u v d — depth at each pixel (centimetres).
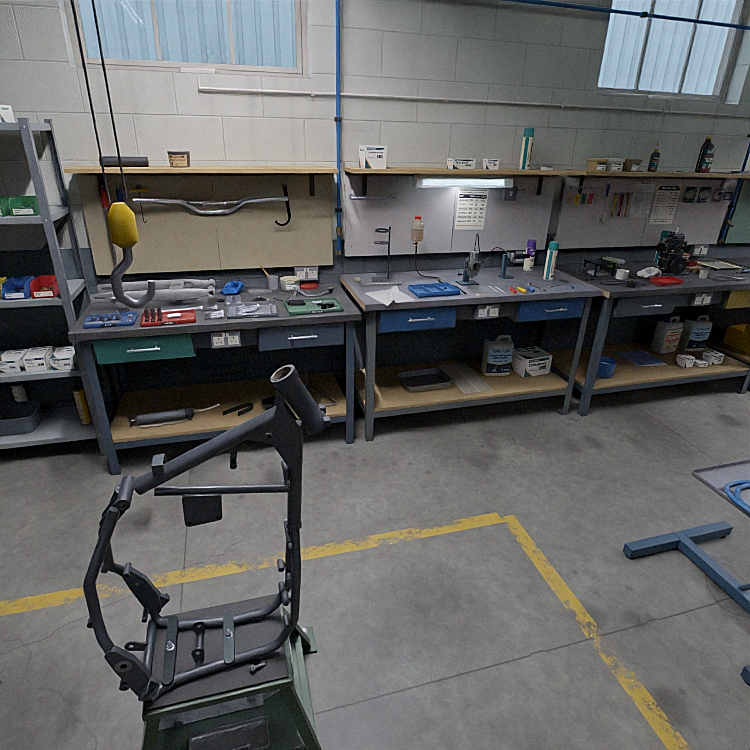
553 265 322.2
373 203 310.4
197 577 215.1
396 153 304.8
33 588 207.2
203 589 209.6
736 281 337.9
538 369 353.0
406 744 157.8
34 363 265.1
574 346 406.0
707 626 198.8
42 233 271.9
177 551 228.1
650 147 349.1
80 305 292.7
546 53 303.4
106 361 247.8
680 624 199.4
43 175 260.9
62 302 252.4
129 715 163.2
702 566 223.2
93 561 109.7
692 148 358.4
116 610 199.1
